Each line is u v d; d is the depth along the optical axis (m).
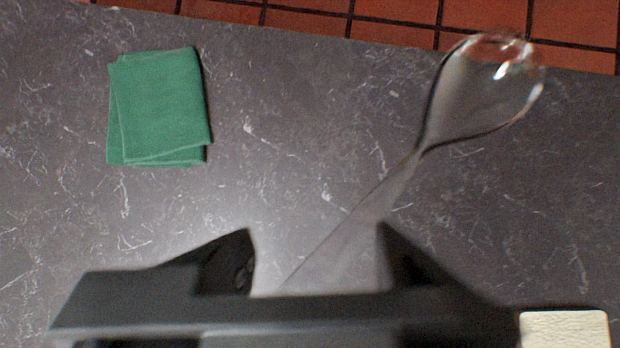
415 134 0.466
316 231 0.455
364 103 0.473
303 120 0.472
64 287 0.455
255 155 0.469
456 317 0.089
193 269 0.079
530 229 0.449
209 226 0.460
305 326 0.066
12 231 0.466
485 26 1.318
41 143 0.478
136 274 0.079
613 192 0.451
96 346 0.072
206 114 0.467
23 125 0.482
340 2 1.343
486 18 1.321
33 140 0.479
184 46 0.489
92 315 0.072
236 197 0.463
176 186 0.467
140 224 0.462
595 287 0.438
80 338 0.072
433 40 1.320
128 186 0.468
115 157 0.460
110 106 0.468
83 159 0.474
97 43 0.493
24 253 0.462
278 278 0.450
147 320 0.070
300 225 0.457
